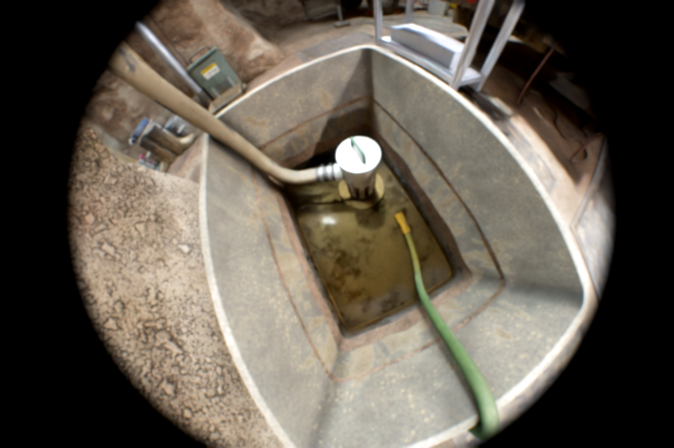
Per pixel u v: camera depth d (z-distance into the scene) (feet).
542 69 2.337
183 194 0.861
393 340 0.929
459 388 0.330
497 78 2.320
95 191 0.282
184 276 0.618
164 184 0.726
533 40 0.943
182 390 0.256
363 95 1.393
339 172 1.392
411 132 1.139
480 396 0.222
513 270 0.631
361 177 1.235
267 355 0.504
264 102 1.052
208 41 2.266
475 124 0.588
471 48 1.185
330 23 5.200
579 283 0.233
